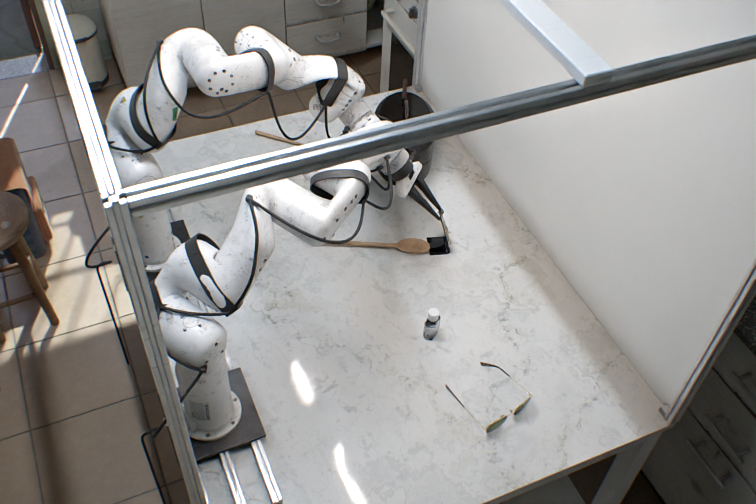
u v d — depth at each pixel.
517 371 1.802
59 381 2.560
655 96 1.506
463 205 2.156
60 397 2.521
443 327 1.876
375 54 3.867
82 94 0.801
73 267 2.882
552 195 1.947
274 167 0.737
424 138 0.793
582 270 1.914
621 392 1.777
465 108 0.807
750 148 1.326
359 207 2.132
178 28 3.208
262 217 1.435
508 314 1.911
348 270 1.981
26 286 2.813
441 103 2.387
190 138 2.290
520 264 2.021
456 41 2.189
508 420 1.716
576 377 1.798
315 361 1.795
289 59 1.729
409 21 2.753
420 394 1.750
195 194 0.724
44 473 2.348
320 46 3.553
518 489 1.616
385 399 1.737
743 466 1.900
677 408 1.679
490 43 2.021
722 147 1.384
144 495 2.317
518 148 2.036
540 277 1.995
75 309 2.756
